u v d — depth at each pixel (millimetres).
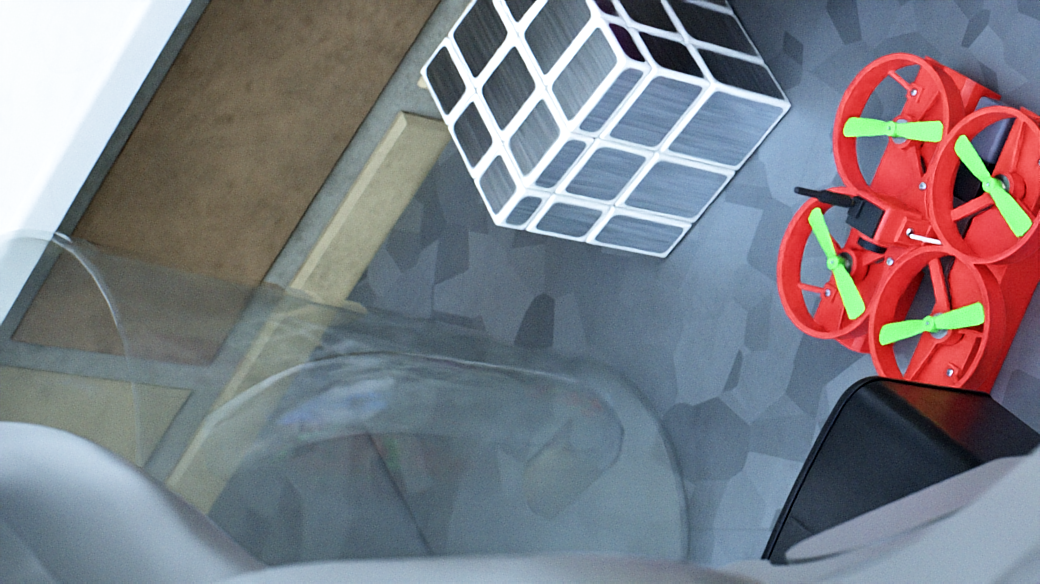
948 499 215
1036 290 569
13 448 202
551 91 605
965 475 225
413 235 724
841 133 592
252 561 186
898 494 469
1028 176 563
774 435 614
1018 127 564
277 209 709
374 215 731
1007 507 133
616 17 604
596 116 598
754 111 626
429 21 699
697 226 646
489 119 619
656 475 631
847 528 215
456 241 710
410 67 706
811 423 607
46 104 611
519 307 686
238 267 715
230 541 190
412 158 724
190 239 698
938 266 571
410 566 142
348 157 715
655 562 133
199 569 180
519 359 664
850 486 476
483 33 627
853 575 148
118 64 601
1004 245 563
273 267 726
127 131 665
